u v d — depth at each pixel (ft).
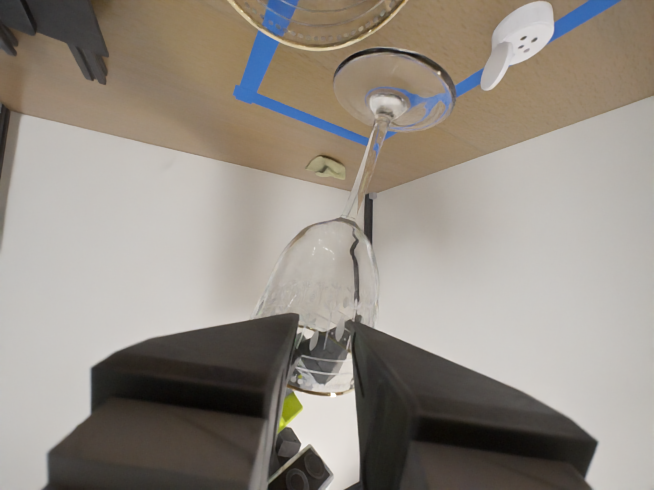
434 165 1.771
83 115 1.308
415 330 1.948
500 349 1.430
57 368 1.324
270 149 1.616
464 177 1.692
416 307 1.955
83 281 1.397
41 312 1.305
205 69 0.967
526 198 1.374
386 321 2.225
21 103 1.224
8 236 1.260
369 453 0.169
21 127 1.305
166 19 0.773
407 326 2.018
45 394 1.296
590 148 1.168
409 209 2.088
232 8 0.732
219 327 0.193
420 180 2.011
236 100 1.144
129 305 1.497
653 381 0.968
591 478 1.090
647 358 0.984
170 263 1.619
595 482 1.079
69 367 1.348
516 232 1.403
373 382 0.174
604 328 1.089
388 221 2.294
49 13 0.683
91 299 1.410
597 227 1.129
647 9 0.695
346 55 0.880
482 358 1.510
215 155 1.736
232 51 0.881
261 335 0.187
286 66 0.938
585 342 1.136
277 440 0.686
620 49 0.819
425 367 0.166
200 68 0.963
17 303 1.263
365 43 0.831
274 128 1.366
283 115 1.245
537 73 0.929
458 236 1.698
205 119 1.304
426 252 1.912
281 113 1.228
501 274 1.454
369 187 2.302
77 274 1.385
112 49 0.890
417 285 1.962
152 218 1.582
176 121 1.332
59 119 1.354
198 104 1.183
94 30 0.729
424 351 0.208
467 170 1.677
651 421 0.965
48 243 1.333
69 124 1.401
